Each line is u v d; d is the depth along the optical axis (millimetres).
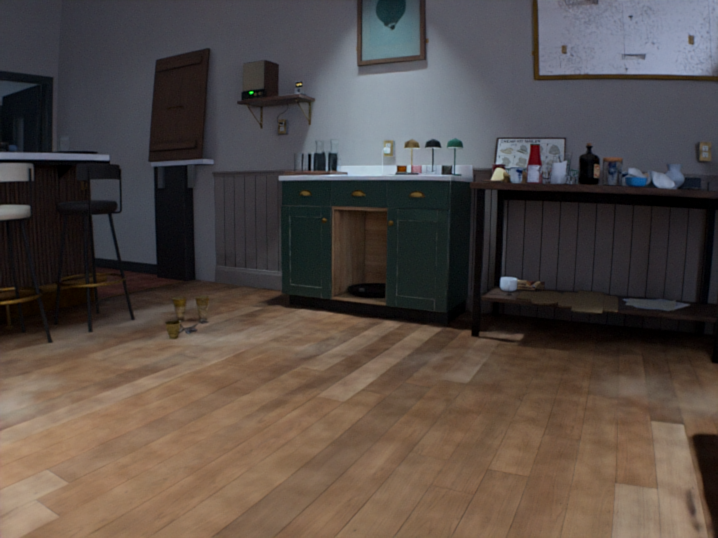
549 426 1760
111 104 4982
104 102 5032
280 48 3976
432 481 1432
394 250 3200
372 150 3727
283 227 3558
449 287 3124
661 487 1310
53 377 2142
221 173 4370
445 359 2522
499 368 2382
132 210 4989
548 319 3289
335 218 3416
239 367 2383
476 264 2854
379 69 3620
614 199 2961
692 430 1639
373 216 3773
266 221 4238
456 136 3432
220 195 4430
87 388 2047
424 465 1524
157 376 2230
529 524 1206
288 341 2811
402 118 3591
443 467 1510
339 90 3787
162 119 4470
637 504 1243
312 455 1585
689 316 2503
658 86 2799
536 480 1413
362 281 3841
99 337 2788
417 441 1681
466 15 3282
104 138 5085
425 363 2466
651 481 1348
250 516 1254
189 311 3457
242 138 4249
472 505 1307
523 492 1357
